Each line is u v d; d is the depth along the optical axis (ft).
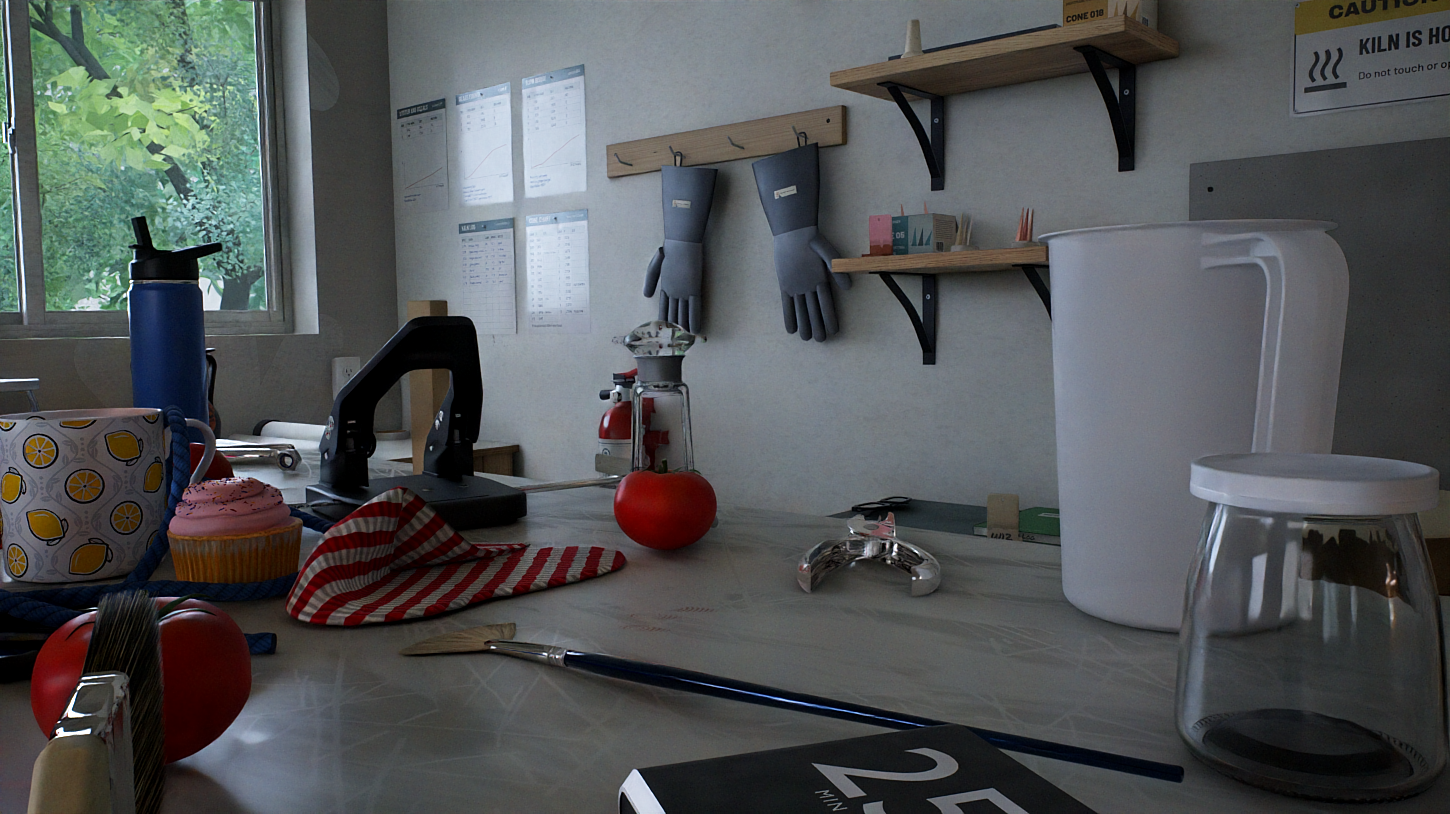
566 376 8.474
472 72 8.996
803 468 7.043
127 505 1.924
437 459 2.707
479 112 8.962
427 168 9.473
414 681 1.336
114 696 0.769
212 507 1.733
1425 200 4.724
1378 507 0.938
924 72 5.619
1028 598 1.683
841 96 6.682
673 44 7.545
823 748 0.581
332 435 2.491
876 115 6.530
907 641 1.468
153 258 3.821
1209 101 5.312
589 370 8.300
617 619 1.602
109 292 8.533
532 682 1.325
